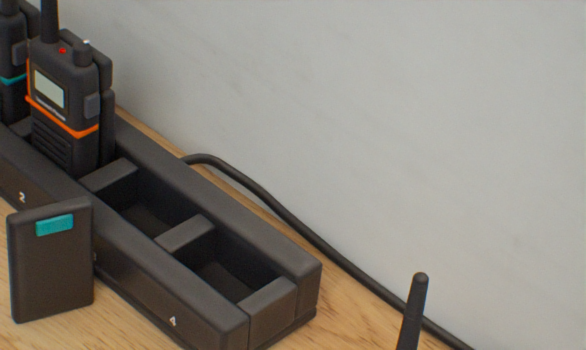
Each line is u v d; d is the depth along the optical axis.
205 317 0.828
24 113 0.971
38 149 0.948
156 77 1.026
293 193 0.961
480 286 0.859
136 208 0.953
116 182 0.925
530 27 0.744
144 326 0.882
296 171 0.948
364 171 0.895
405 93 0.837
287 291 0.851
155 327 0.882
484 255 0.845
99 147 0.932
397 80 0.837
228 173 0.993
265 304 0.840
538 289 0.822
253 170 0.985
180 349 0.868
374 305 0.917
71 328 0.874
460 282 0.871
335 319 0.903
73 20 1.078
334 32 0.861
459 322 0.888
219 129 0.995
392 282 0.921
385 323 0.905
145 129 1.051
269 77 0.927
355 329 0.897
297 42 0.891
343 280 0.934
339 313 0.908
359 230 0.924
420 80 0.823
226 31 0.941
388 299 0.915
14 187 0.940
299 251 0.871
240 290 0.897
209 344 0.835
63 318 0.881
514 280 0.834
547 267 0.809
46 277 0.855
